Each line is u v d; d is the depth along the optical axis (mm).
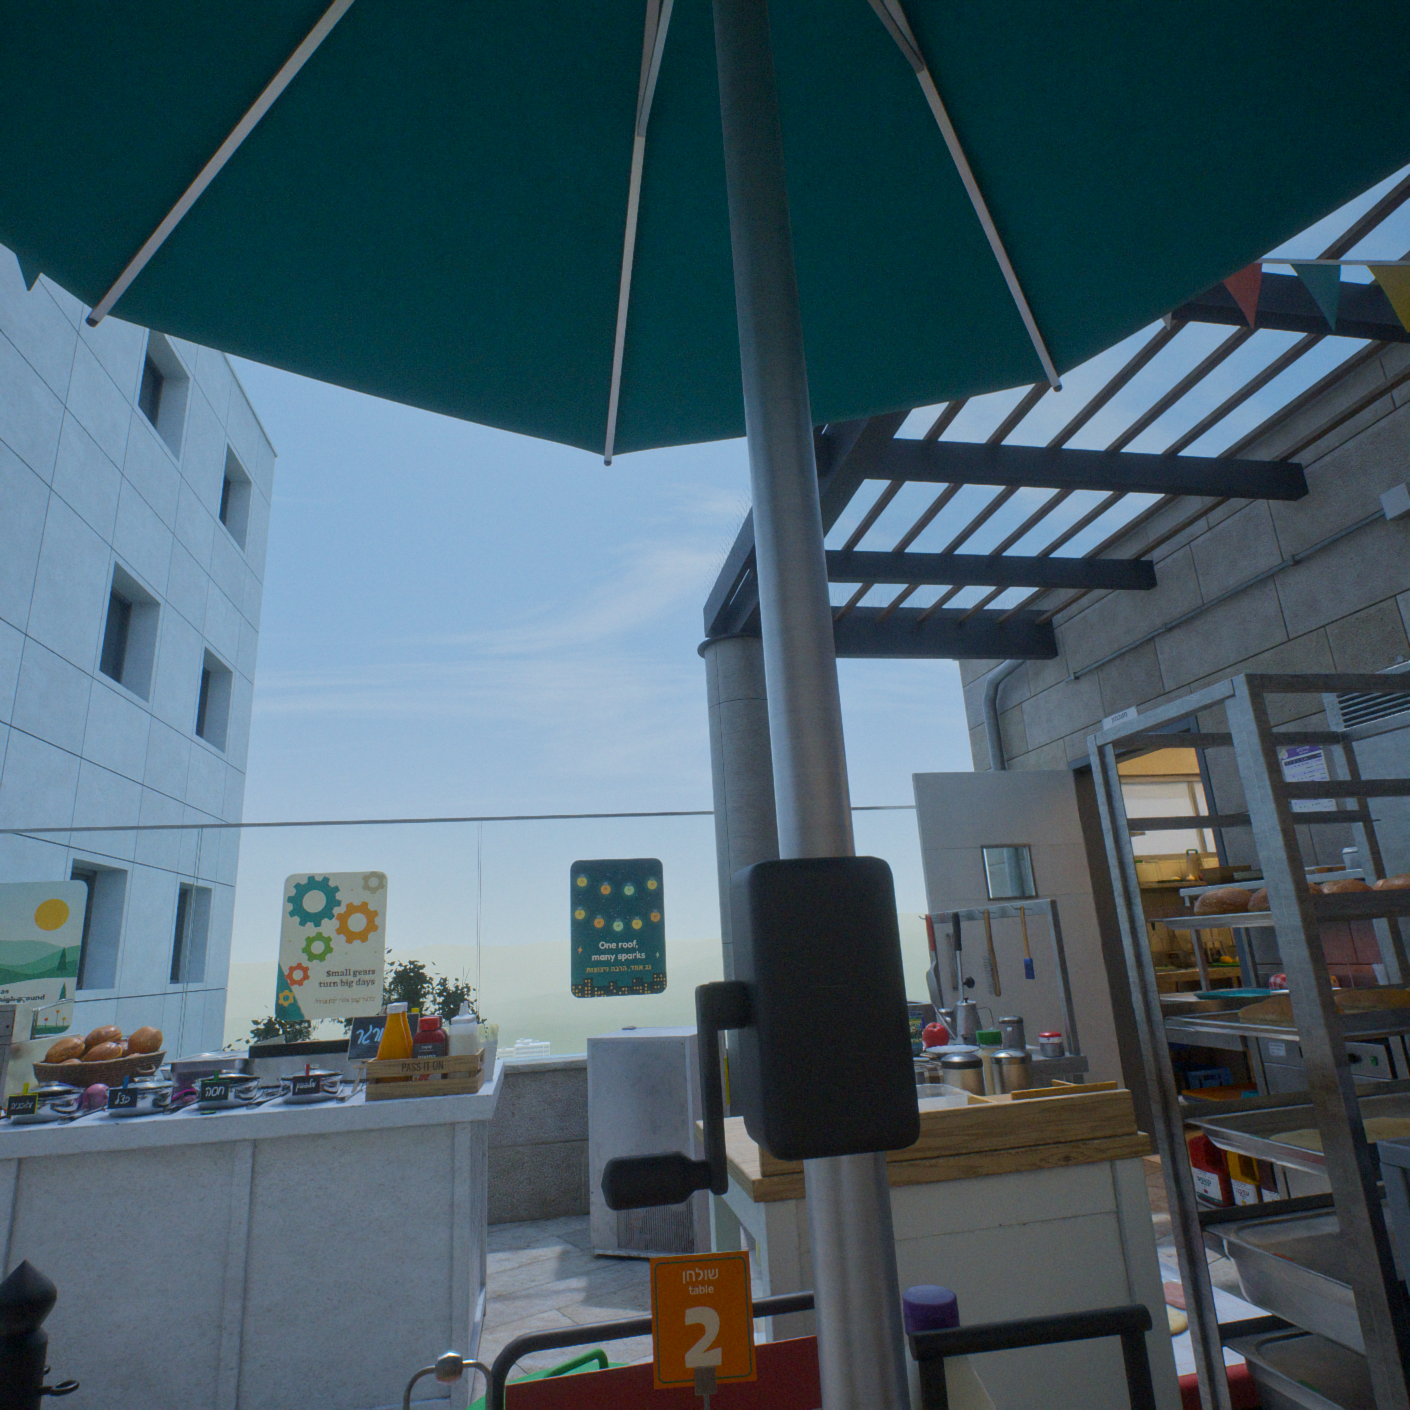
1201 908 1438
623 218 1301
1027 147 1196
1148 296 1374
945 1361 612
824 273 1372
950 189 1266
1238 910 1396
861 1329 367
